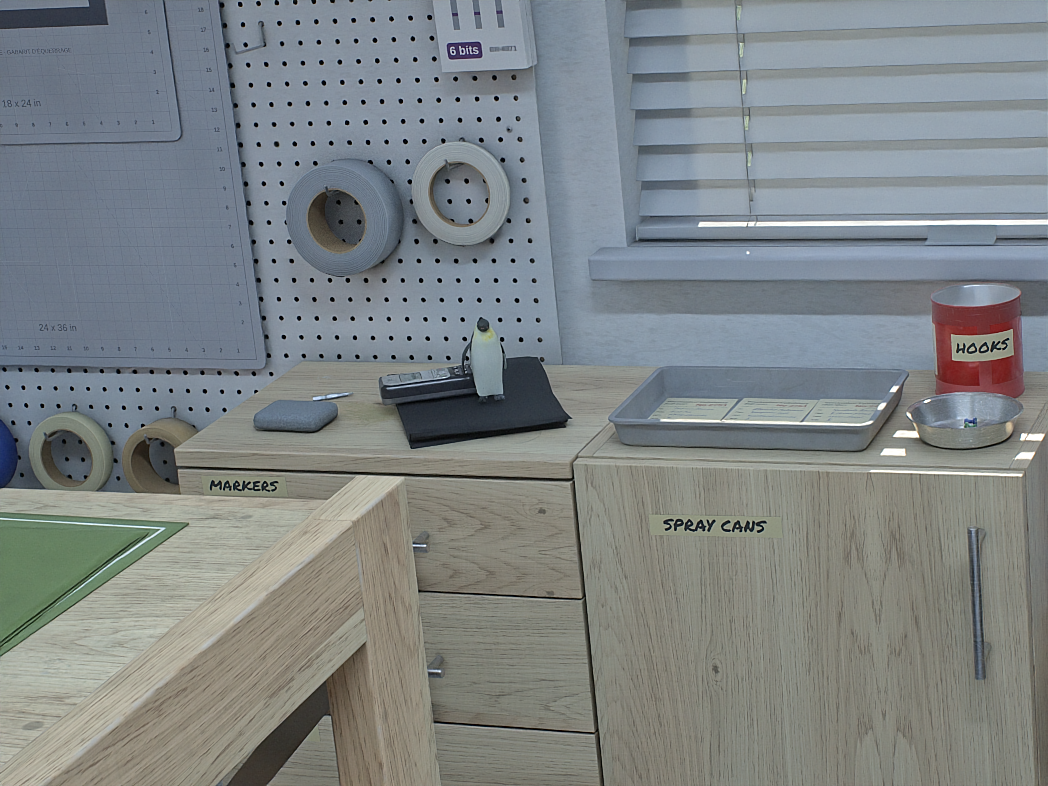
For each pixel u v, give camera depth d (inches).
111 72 127.64
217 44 125.14
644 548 110.00
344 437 116.30
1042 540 107.12
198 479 117.17
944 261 114.69
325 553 66.10
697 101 119.80
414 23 121.43
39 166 131.01
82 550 69.01
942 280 115.05
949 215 118.35
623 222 121.84
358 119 124.08
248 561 67.67
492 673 114.74
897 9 115.30
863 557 106.44
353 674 69.20
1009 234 115.77
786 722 110.16
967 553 104.72
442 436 113.96
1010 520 103.60
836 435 107.13
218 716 60.84
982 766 107.48
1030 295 115.79
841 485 105.78
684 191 121.87
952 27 115.06
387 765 69.96
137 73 127.12
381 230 122.69
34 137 130.44
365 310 127.24
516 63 118.64
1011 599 104.66
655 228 121.88
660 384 116.48
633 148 122.82
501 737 115.63
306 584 65.11
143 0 125.73
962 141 116.49
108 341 132.82
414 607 71.47
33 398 136.15
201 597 65.45
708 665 110.66
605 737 113.66
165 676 58.63
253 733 62.54
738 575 108.79
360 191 122.57
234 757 61.64
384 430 116.72
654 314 122.75
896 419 111.02
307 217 123.95
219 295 129.54
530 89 120.35
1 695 60.54
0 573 67.92
